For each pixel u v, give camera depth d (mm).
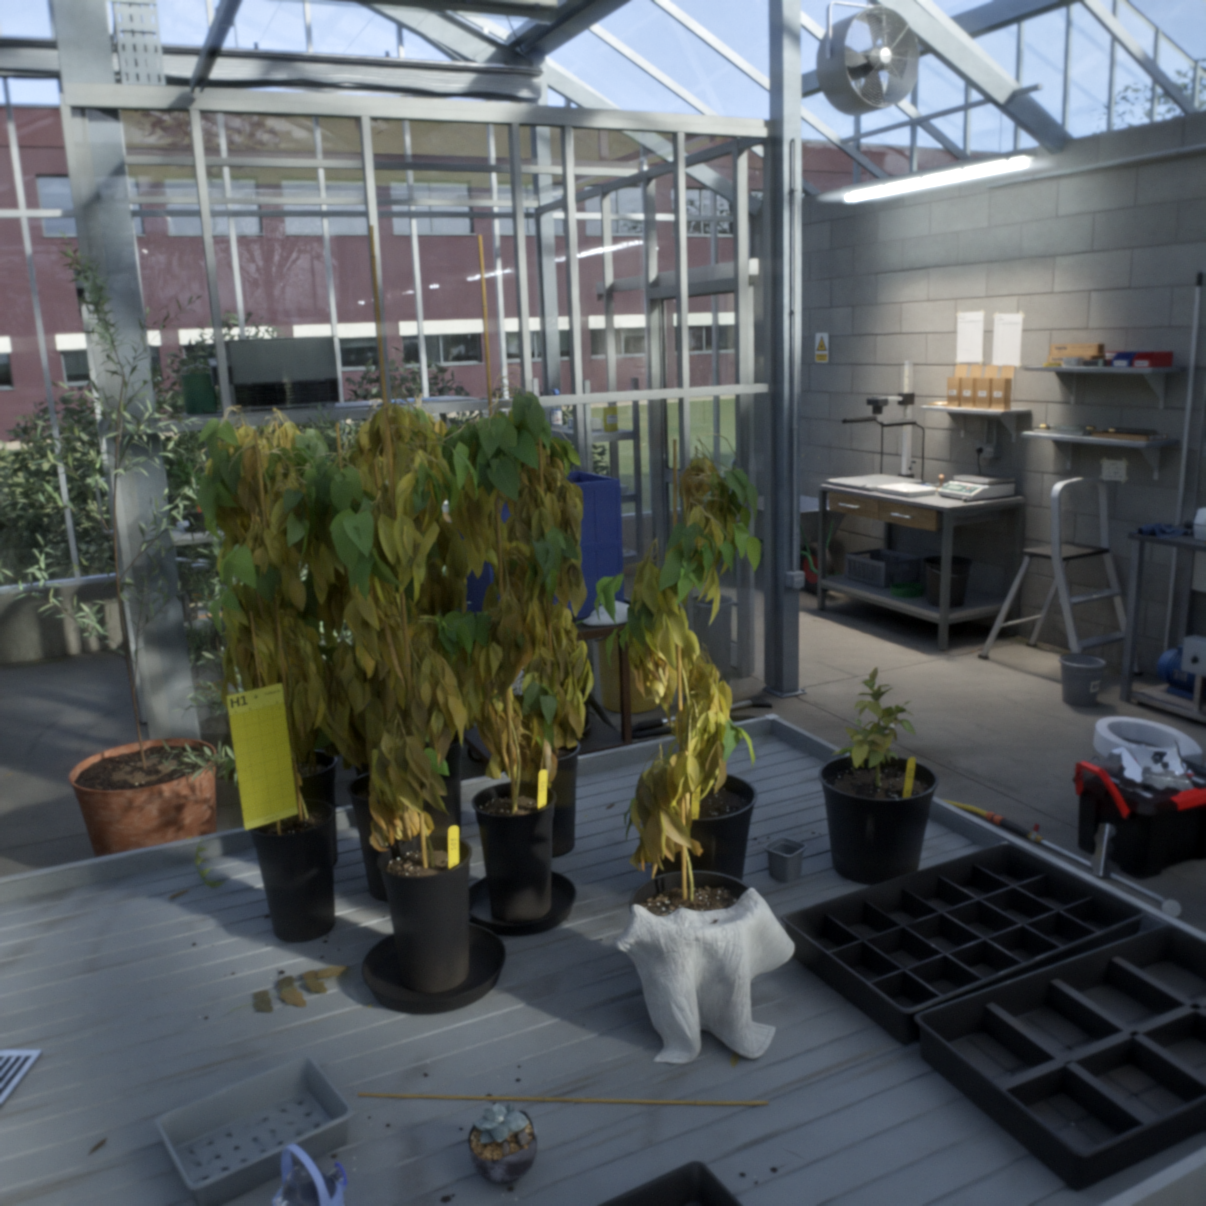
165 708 4296
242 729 1828
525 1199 1347
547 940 1945
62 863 3947
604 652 5298
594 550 4433
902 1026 1604
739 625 5754
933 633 6529
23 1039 1699
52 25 5969
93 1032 1714
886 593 6654
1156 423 5358
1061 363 5682
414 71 6657
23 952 1956
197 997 1803
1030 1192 1319
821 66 4983
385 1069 1606
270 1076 1527
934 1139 1418
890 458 7234
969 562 6281
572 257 4597
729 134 4794
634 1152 1423
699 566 1535
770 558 5382
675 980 1578
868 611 7103
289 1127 1483
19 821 4325
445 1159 1420
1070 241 5665
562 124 4452
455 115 4254
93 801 3573
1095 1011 1591
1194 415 5160
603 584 1598
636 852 1733
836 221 7382
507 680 1888
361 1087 1568
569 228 4564
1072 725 4934
